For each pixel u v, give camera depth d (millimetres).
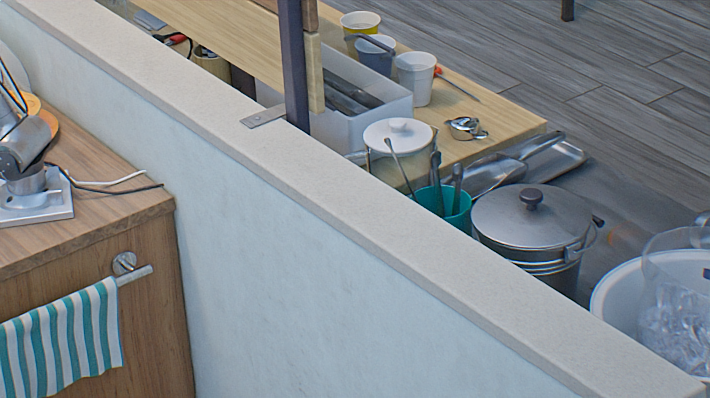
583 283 2526
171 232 2899
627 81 4627
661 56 4740
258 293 2729
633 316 2403
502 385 2220
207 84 2793
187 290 2961
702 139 4334
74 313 2767
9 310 2763
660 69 4674
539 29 4935
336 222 2426
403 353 2407
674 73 4649
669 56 4739
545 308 2192
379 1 5173
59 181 2842
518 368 2174
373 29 3146
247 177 2618
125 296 2895
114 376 2952
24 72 3240
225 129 2658
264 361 2800
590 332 2142
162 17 2980
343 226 2413
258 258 2685
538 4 5080
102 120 3009
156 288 2929
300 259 2567
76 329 2787
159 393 3030
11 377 2737
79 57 2996
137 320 2932
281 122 2665
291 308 2650
